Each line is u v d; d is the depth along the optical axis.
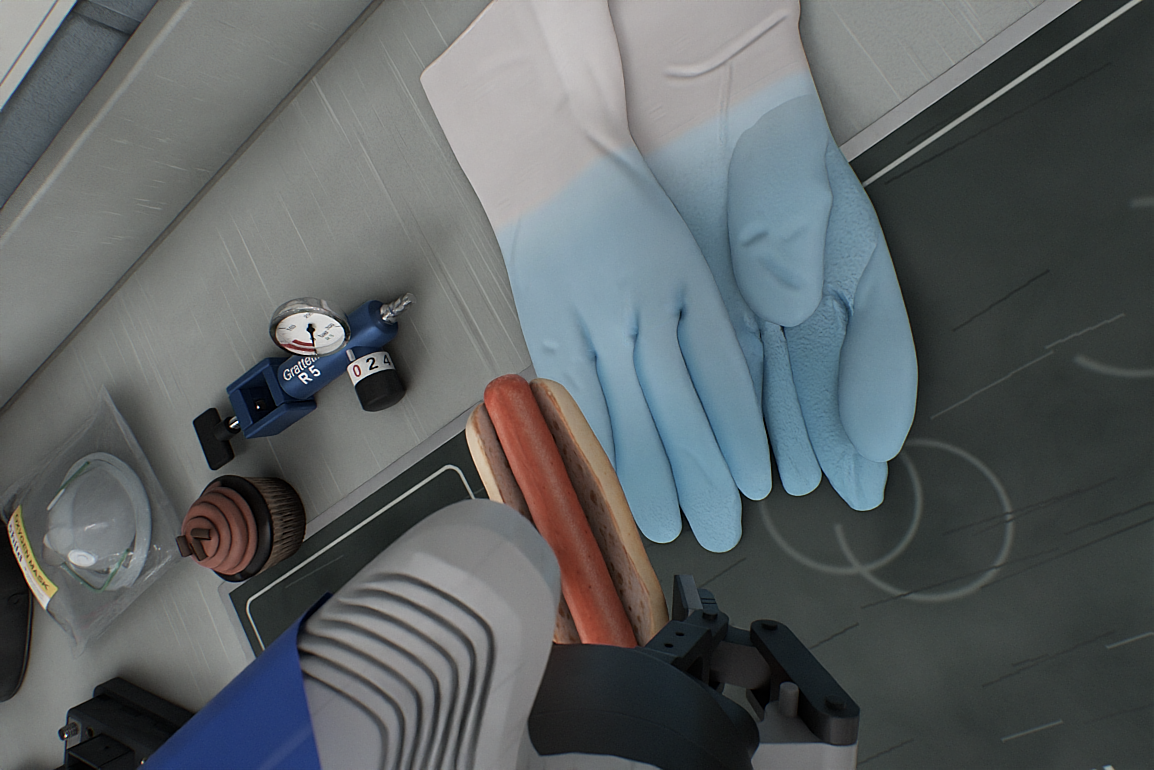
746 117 0.332
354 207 0.448
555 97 0.374
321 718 0.105
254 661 0.116
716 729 0.149
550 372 0.381
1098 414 0.289
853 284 0.318
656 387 0.352
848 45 0.323
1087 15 0.285
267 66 0.436
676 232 0.338
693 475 0.352
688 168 0.345
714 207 0.341
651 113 0.352
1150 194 0.279
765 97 0.328
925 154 0.311
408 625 0.105
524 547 0.109
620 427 0.369
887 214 0.318
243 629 0.507
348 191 0.449
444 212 0.419
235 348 0.498
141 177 0.465
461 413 0.420
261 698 0.106
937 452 0.314
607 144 0.350
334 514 0.465
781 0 0.326
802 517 0.340
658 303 0.337
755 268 0.323
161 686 0.549
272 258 0.479
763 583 0.349
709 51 0.339
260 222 0.483
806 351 0.328
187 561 0.530
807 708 0.194
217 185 0.499
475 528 0.106
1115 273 0.284
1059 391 0.294
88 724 0.526
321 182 0.458
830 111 0.327
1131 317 0.283
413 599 0.103
